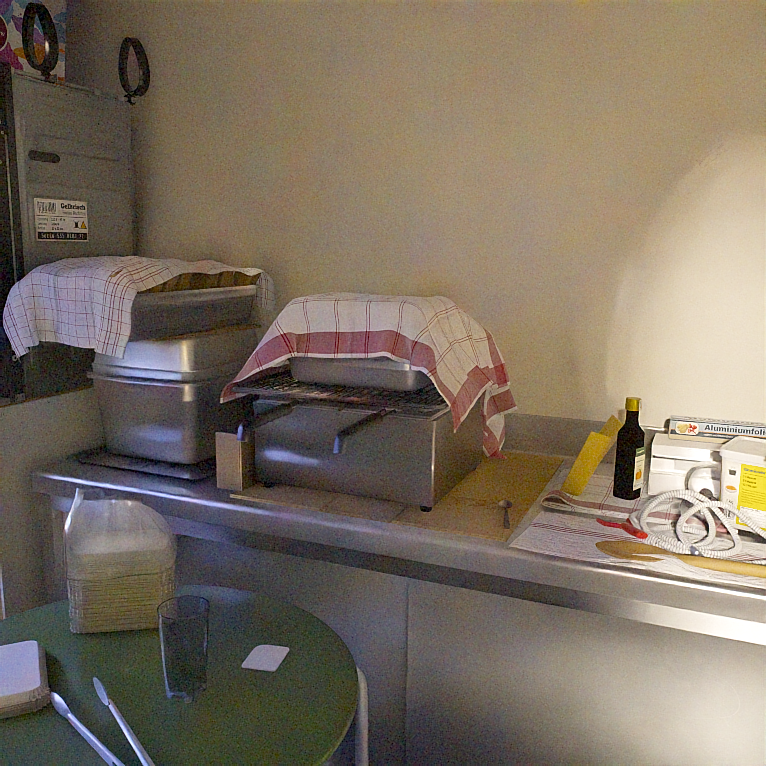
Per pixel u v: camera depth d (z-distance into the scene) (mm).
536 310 1906
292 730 1111
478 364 1622
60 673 1249
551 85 1808
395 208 2008
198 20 2148
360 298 1604
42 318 1611
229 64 2132
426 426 1444
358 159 2027
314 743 1083
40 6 1741
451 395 1397
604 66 1756
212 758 1048
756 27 1626
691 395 1795
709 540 1338
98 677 1239
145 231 2335
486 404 1689
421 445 1456
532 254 1888
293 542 1507
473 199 1924
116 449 1859
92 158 1907
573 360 1890
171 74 2211
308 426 1547
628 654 1283
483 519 1453
